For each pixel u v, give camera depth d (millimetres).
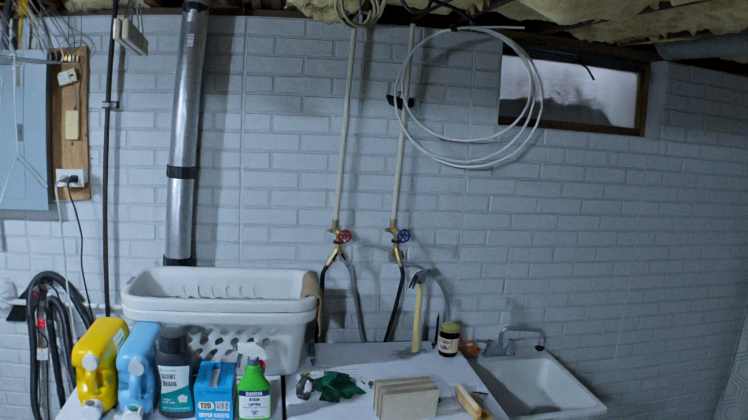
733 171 2470
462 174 2248
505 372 2297
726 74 2358
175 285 1962
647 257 2476
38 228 2023
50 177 1958
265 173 2125
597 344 2528
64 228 2041
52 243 2044
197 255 2148
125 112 1994
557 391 2198
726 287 2608
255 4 1960
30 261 2045
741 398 2604
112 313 2139
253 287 2009
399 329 2345
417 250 2283
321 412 1599
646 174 2387
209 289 1984
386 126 2161
